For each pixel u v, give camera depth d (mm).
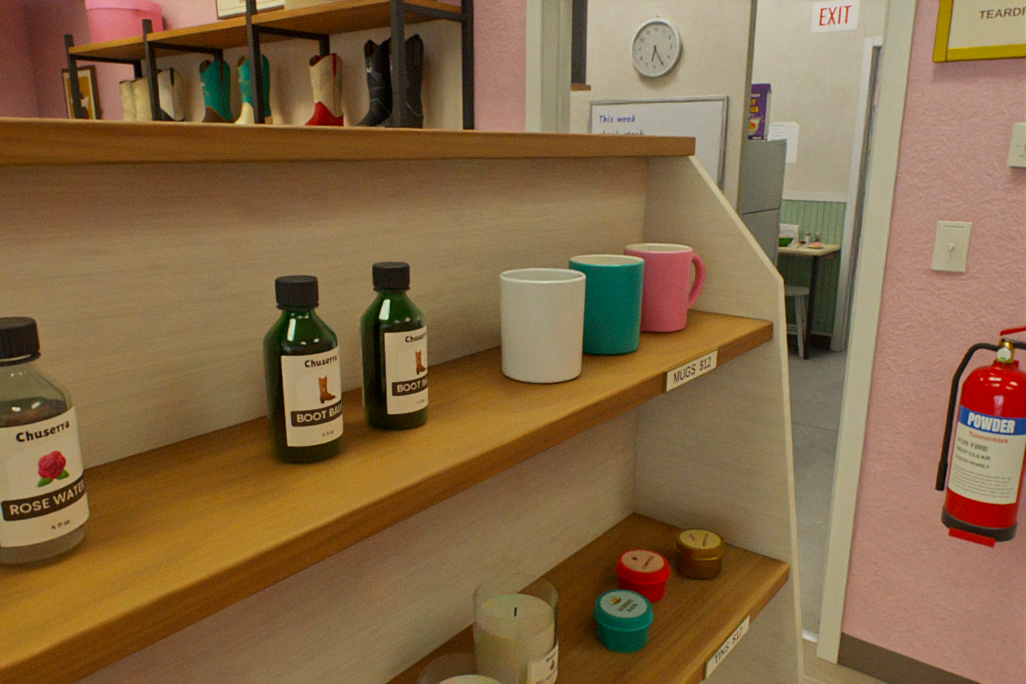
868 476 2048
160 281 545
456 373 745
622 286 789
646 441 1132
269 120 3200
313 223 638
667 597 946
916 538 2001
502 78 2551
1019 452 1695
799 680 1050
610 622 834
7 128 408
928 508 1969
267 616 664
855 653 2157
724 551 990
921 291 1885
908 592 2039
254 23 2753
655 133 4038
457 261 781
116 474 514
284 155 541
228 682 643
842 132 5284
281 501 475
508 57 2520
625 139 882
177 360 564
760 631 1073
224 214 575
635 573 921
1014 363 1712
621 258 849
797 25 5336
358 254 680
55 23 4463
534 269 757
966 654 1977
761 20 5480
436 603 839
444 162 745
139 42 3264
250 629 652
